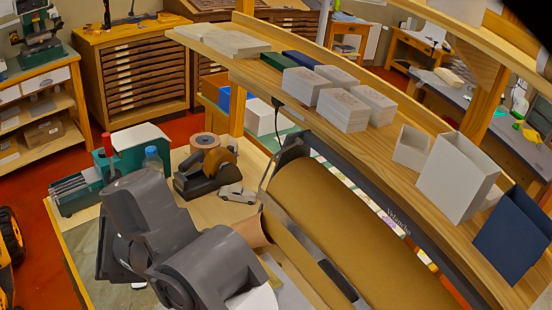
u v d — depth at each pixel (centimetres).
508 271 43.5
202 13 218.9
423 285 69.2
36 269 215.7
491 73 41.7
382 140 60.5
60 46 195.4
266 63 76.6
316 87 61.5
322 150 82.4
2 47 206.3
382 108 59.0
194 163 126.3
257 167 130.0
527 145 175.9
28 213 240.9
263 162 131.8
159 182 32.8
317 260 84.5
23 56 190.5
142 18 224.3
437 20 30.6
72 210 114.4
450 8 30.6
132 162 111.4
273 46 84.5
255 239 99.3
